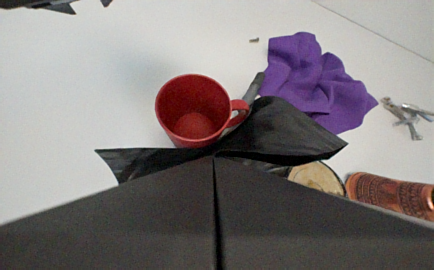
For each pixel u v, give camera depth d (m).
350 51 0.362
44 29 0.251
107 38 0.264
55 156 0.182
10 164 0.173
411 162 0.262
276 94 0.266
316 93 0.262
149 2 0.318
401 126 0.291
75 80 0.224
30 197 0.164
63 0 0.100
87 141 0.195
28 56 0.228
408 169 0.255
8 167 0.171
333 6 0.414
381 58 0.370
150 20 0.298
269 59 0.304
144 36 0.279
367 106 0.276
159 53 0.269
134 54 0.260
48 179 0.173
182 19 0.313
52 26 0.256
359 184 0.205
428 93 0.345
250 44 0.316
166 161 0.171
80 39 0.254
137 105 0.224
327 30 0.382
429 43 0.376
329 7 0.420
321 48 0.349
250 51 0.308
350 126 0.268
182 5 0.331
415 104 0.323
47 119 0.197
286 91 0.270
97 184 0.178
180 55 0.275
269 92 0.265
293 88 0.281
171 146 0.209
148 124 0.216
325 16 0.407
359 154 0.251
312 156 0.137
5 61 0.219
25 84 0.211
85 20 0.272
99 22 0.275
